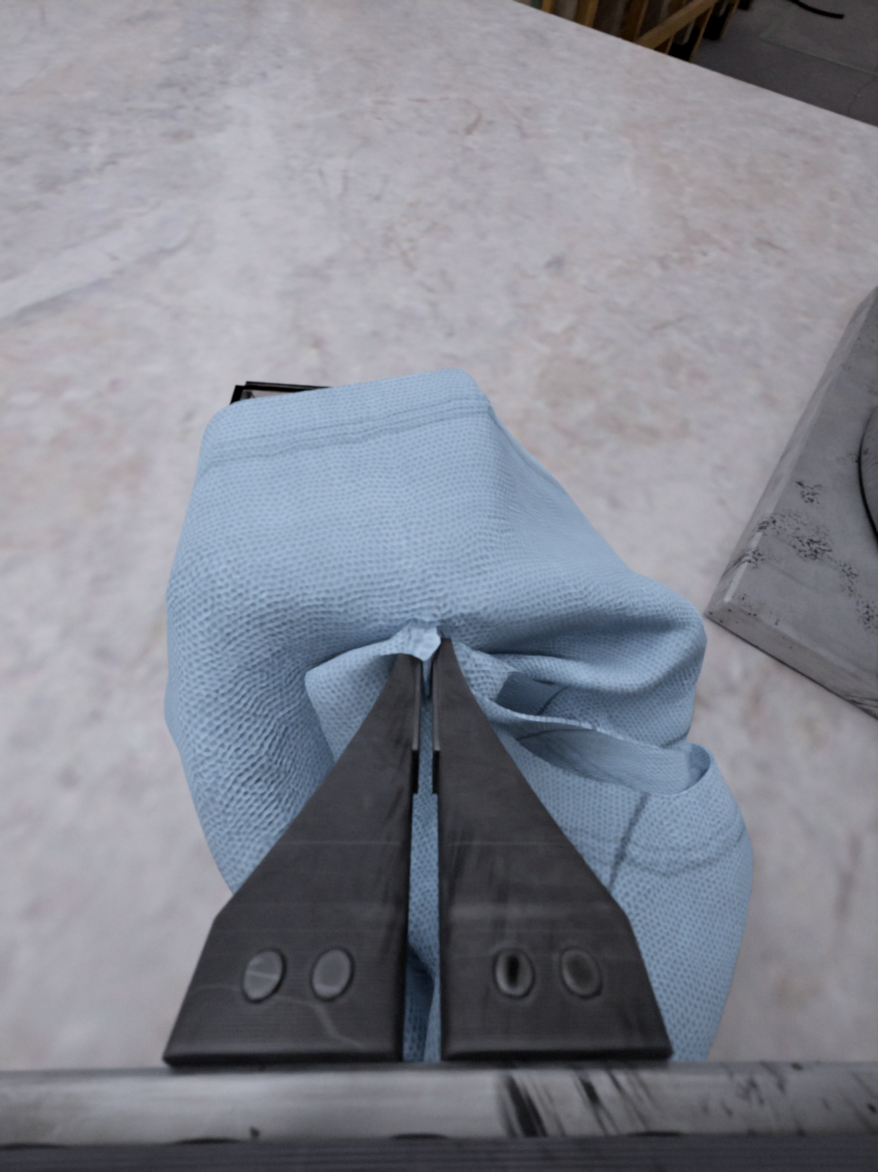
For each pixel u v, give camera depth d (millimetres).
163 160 316
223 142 330
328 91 372
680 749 148
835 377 240
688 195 339
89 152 314
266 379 237
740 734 176
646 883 129
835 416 227
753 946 147
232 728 106
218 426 125
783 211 338
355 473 119
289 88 370
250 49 394
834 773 172
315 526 109
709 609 191
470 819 63
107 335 243
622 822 132
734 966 131
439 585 105
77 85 350
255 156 325
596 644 149
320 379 240
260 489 114
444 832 62
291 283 271
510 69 410
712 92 415
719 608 185
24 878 143
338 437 124
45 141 316
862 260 317
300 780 117
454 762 72
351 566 105
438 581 105
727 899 132
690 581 203
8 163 302
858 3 3223
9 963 135
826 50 2838
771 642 183
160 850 148
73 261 266
